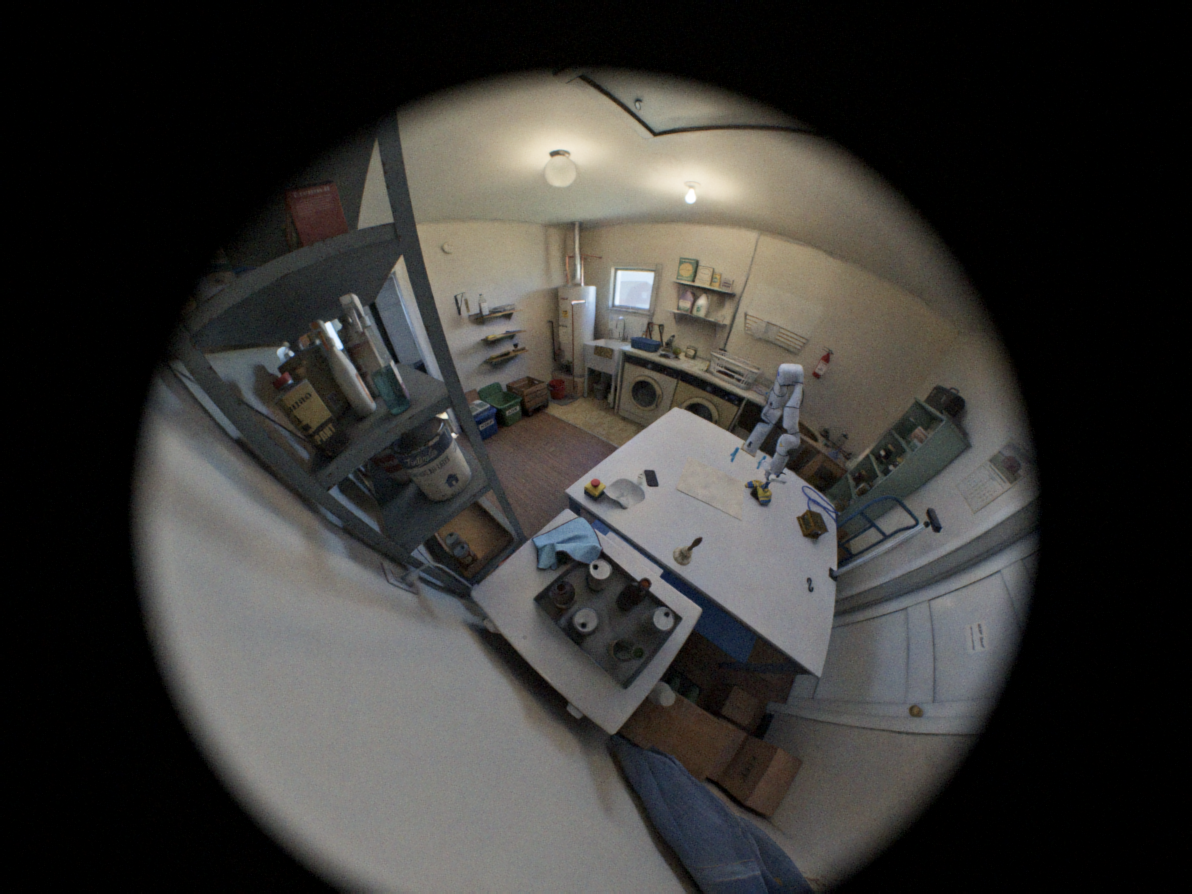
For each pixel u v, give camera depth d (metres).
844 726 0.363
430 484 0.498
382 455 0.494
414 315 1.234
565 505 1.863
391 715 0.139
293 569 0.140
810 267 0.631
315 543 0.208
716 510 0.902
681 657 1.177
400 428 0.317
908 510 0.479
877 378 0.783
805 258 0.602
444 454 0.477
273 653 0.063
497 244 1.195
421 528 0.507
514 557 0.692
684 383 1.856
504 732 0.277
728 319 1.495
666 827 0.142
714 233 0.895
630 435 2.477
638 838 0.137
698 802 0.166
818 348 1.070
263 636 0.062
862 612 0.751
